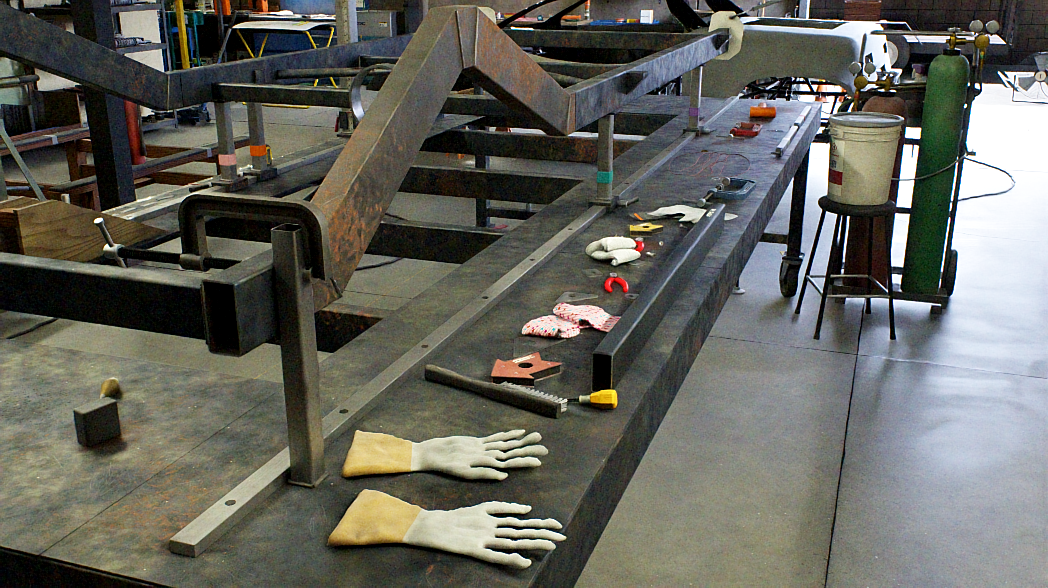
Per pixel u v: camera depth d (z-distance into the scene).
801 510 3.213
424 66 1.693
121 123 5.528
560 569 1.331
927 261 4.914
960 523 3.144
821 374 4.242
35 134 8.566
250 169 3.353
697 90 4.109
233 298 1.340
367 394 1.675
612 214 2.909
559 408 1.626
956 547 3.018
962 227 6.486
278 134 9.836
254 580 1.212
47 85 9.323
